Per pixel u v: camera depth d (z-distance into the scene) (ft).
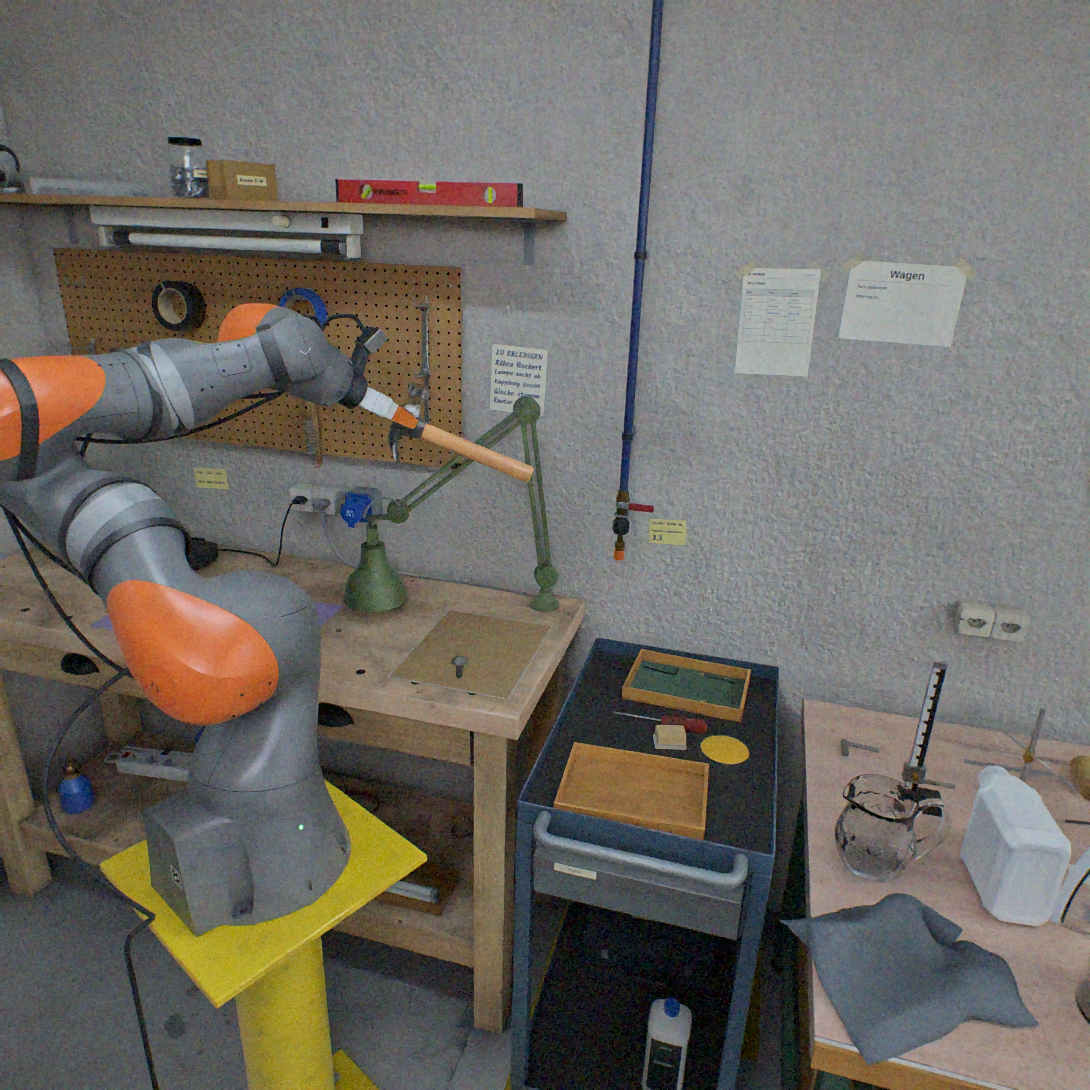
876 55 4.712
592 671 5.926
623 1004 5.878
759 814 4.514
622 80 5.119
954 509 5.461
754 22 4.820
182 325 6.300
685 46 4.960
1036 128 4.624
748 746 5.115
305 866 3.553
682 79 5.026
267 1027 3.927
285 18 5.555
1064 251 4.790
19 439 3.322
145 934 6.831
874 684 6.045
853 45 4.726
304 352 4.049
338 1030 6.076
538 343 5.853
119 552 3.208
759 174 5.090
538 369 5.916
